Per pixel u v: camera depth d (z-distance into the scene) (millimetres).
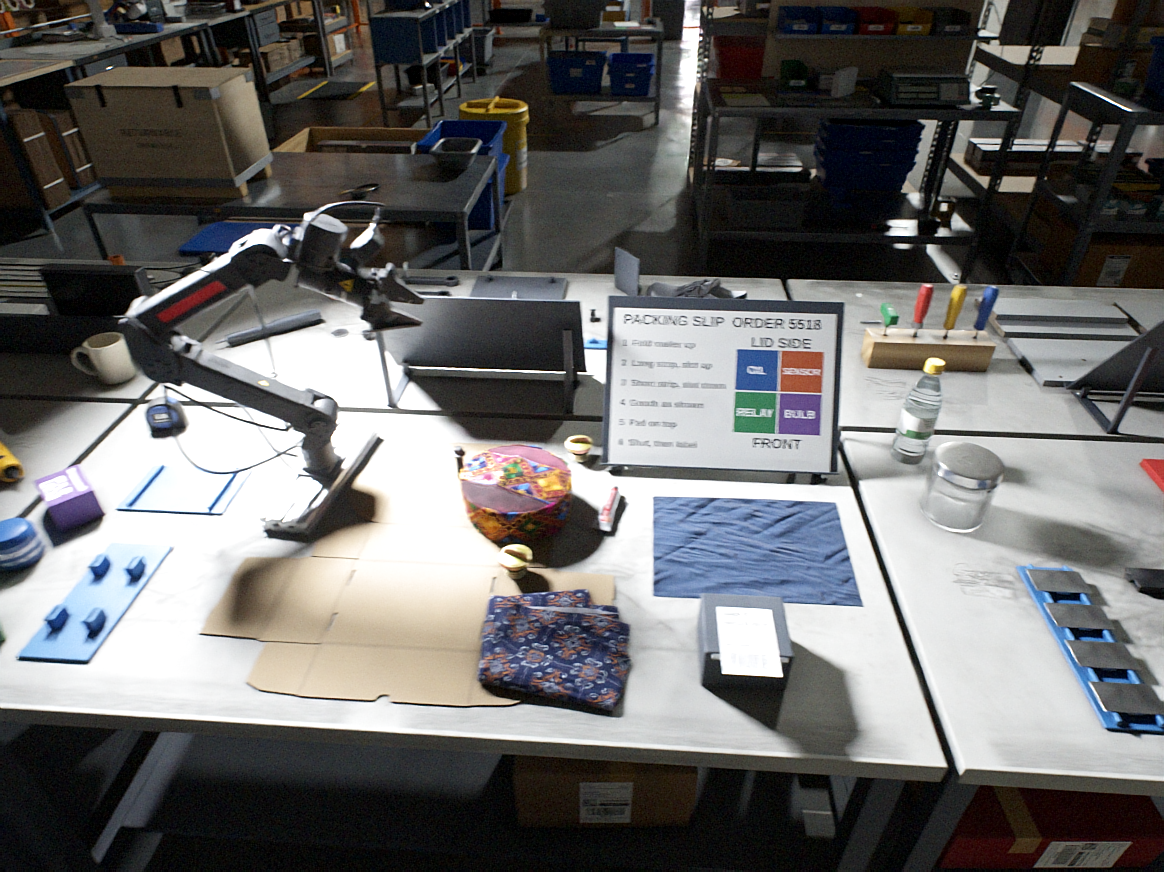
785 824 1557
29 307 1834
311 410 1314
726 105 3835
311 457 1367
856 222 4273
